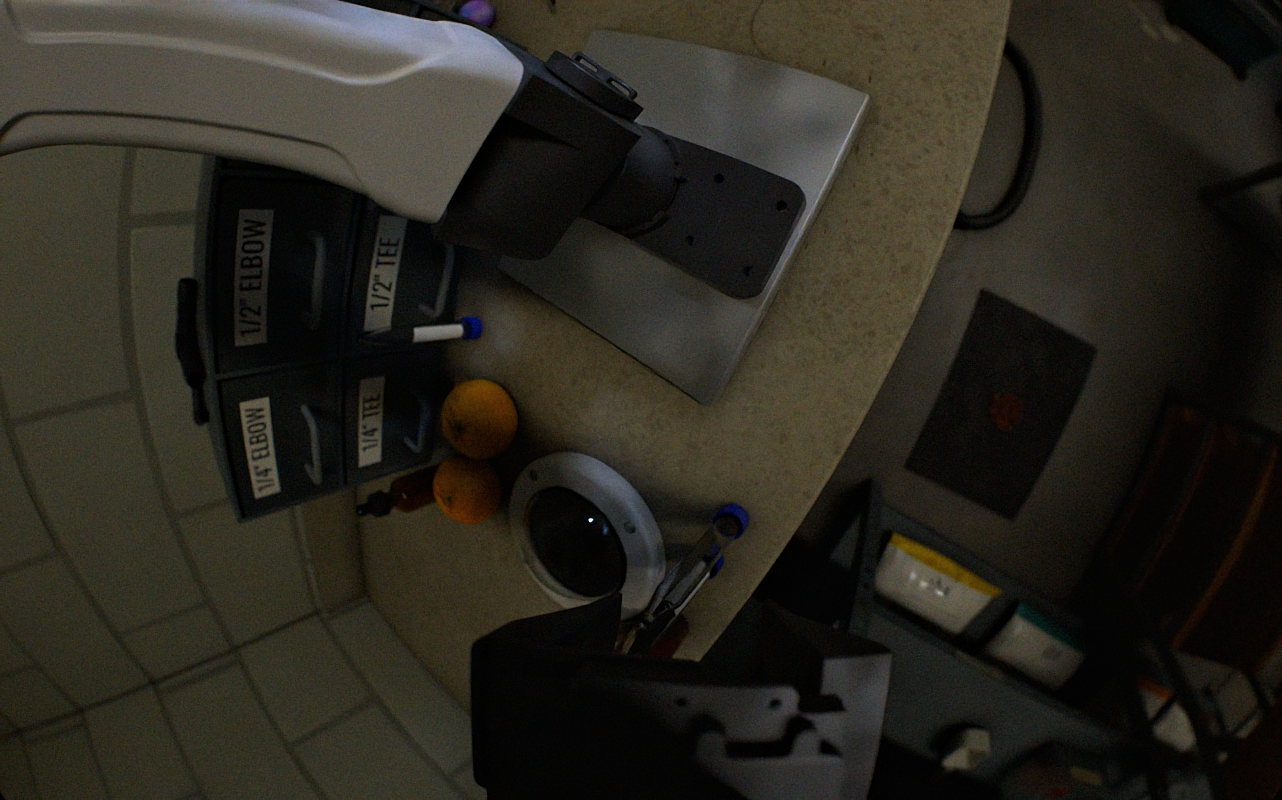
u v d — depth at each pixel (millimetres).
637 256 269
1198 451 394
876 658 88
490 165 133
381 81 83
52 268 143
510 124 125
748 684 78
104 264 203
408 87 89
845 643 99
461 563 482
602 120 127
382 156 102
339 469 359
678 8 229
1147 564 470
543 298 334
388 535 594
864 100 179
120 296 234
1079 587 729
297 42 61
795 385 246
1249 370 351
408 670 658
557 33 282
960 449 901
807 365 240
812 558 1163
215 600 450
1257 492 191
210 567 434
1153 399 582
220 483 425
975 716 468
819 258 225
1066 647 618
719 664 919
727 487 281
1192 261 447
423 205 124
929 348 915
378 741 505
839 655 90
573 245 293
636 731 76
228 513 449
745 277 226
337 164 97
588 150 135
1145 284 557
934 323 898
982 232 789
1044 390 763
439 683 650
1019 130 667
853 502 1078
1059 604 697
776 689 75
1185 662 440
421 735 552
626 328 283
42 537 161
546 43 289
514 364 364
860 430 1041
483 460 386
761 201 213
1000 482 850
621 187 196
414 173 113
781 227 211
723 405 272
